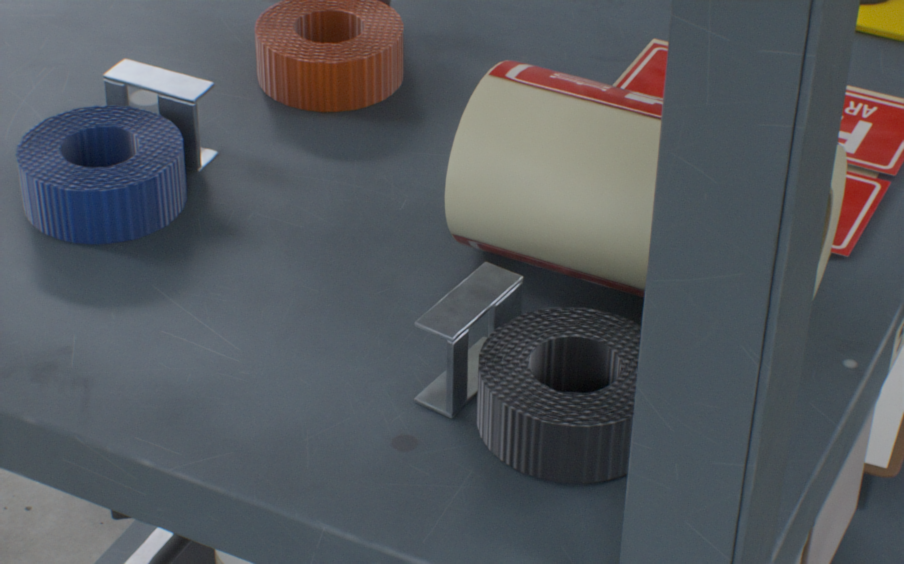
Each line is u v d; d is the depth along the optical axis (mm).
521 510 607
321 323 686
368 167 773
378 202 752
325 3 838
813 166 456
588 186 663
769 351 476
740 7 427
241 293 701
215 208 747
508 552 591
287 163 775
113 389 654
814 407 652
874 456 1177
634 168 658
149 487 629
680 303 480
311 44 807
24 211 743
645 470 517
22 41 856
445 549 591
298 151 783
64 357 668
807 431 641
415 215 745
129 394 651
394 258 721
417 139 792
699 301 477
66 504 2561
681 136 453
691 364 489
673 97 448
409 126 800
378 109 812
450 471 621
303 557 612
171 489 625
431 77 835
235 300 697
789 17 423
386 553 592
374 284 707
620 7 892
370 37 813
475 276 651
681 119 450
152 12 881
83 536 2511
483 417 626
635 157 659
